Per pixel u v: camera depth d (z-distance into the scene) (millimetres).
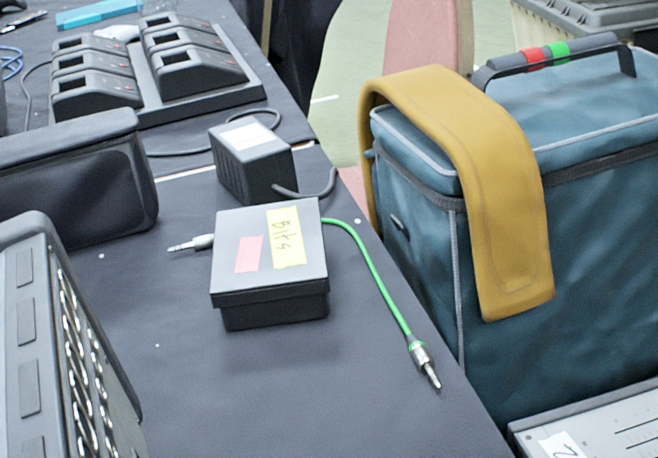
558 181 837
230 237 893
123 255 996
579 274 896
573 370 954
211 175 1148
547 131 839
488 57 3575
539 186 803
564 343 930
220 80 1342
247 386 762
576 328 927
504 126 804
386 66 1657
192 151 1217
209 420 728
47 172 958
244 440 701
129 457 471
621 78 928
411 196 892
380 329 808
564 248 874
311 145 1192
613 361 974
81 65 1411
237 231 902
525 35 2908
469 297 866
